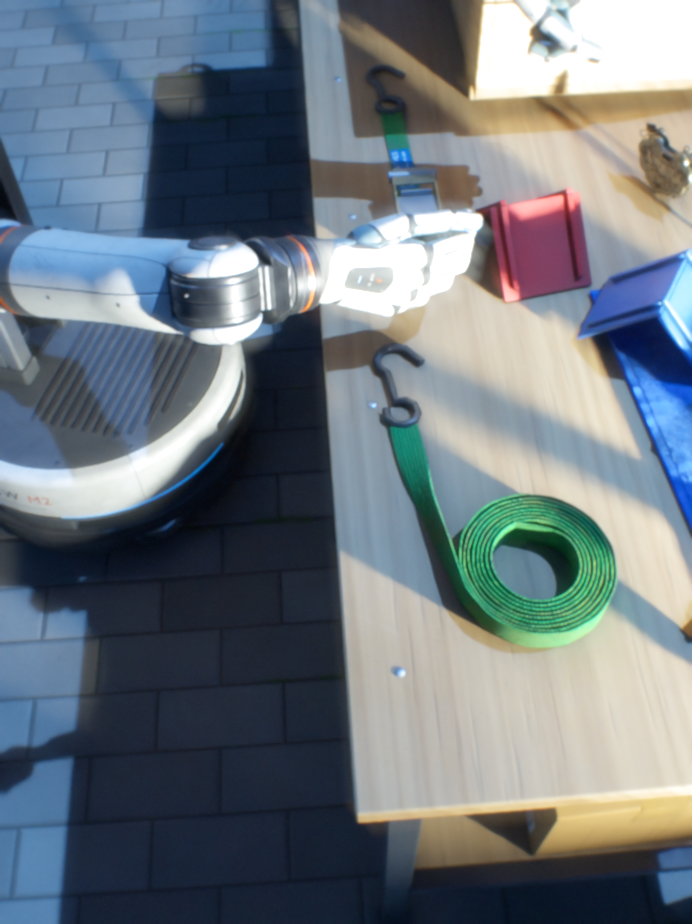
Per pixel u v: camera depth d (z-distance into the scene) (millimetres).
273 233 2067
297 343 1877
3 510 1522
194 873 1307
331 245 738
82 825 1349
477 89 1026
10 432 1440
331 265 743
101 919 1275
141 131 2297
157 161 2227
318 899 1284
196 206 2127
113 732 1428
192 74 2434
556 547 726
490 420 804
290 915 1273
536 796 622
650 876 1287
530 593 709
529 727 649
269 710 1442
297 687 1463
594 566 691
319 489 1675
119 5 2649
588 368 834
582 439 790
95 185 2182
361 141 1031
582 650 681
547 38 880
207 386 1482
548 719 652
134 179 2190
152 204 2136
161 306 713
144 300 711
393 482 770
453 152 1016
